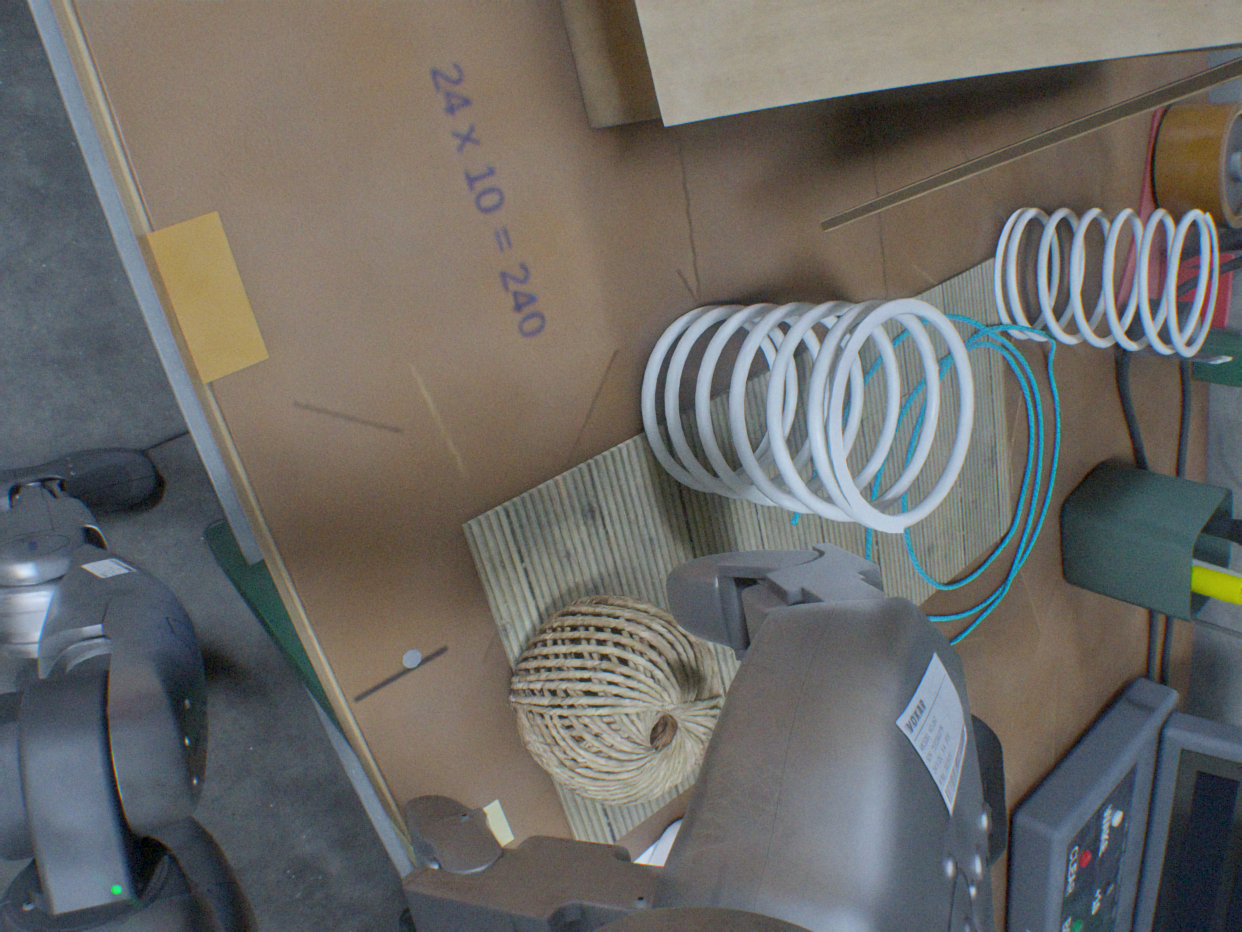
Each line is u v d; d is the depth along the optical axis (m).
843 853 0.109
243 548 0.931
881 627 0.147
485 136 0.302
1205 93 0.649
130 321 0.980
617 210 0.340
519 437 0.335
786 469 0.302
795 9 0.181
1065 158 0.529
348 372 0.291
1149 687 0.747
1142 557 0.564
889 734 0.121
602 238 0.339
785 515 0.427
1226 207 0.575
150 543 1.043
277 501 0.285
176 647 0.490
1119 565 0.583
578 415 0.349
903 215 0.442
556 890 0.141
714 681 0.337
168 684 0.448
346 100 0.271
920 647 0.144
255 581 0.900
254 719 1.166
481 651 0.344
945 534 0.517
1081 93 0.529
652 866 0.142
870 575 0.190
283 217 0.267
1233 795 0.682
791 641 0.151
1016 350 0.525
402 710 0.328
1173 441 0.724
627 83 0.296
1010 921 0.706
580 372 0.346
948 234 0.468
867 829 0.111
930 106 0.440
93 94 0.235
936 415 0.332
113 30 0.226
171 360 0.849
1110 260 0.442
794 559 0.214
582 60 0.309
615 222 0.341
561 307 0.335
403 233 0.292
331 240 0.278
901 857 0.109
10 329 0.902
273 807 1.206
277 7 0.251
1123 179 0.582
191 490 1.062
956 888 0.120
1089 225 0.562
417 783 0.338
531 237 0.321
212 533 1.054
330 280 0.281
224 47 0.245
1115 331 0.455
